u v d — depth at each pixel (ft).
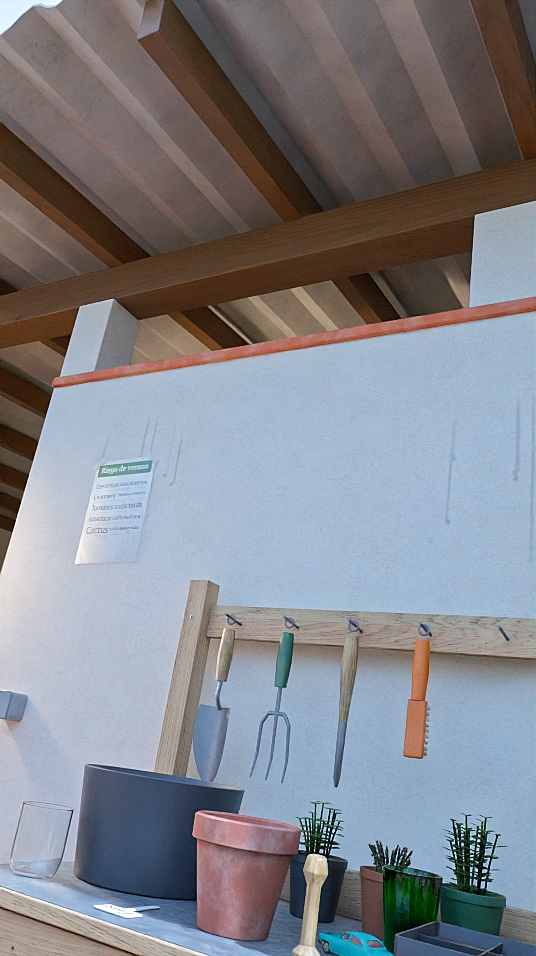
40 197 7.066
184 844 3.809
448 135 6.382
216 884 3.196
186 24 5.449
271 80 5.941
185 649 5.300
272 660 5.241
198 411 6.548
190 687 5.184
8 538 22.893
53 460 7.262
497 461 4.989
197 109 5.791
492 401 5.179
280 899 4.244
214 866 3.219
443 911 3.520
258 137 6.269
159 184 7.312
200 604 5.387
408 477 5.272
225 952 2.905
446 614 4.756
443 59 5.558
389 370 5.711
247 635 5.201
